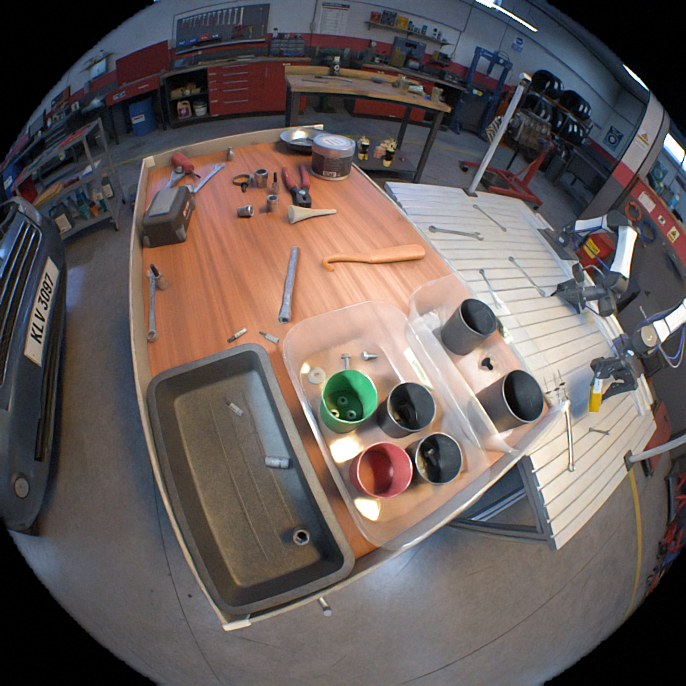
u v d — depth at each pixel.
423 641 0.741
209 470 0.262
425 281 0.456
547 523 0.476
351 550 0.213
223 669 0.523
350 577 0.205
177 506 0.203
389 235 0.503
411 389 0.310
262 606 0.171
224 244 0.429
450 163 2.954
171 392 0.281
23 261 0.545
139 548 0.763
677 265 1.258
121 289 1.358
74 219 1.402
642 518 1.065
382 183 2.325
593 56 1.790
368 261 0.445
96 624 0.363
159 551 0.786
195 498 0.236
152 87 1.961
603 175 2.670
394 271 0.455
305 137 0.666
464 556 0.978
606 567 0.892
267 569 0.222
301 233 0.467
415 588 0.889
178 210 0.385
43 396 0.615
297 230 0.470
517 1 1.252
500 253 0.909
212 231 0.441
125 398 1.075
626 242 0.598
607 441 0.594
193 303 0.364
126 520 0.809
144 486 0.911
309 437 0.304
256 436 0.290
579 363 0.721
